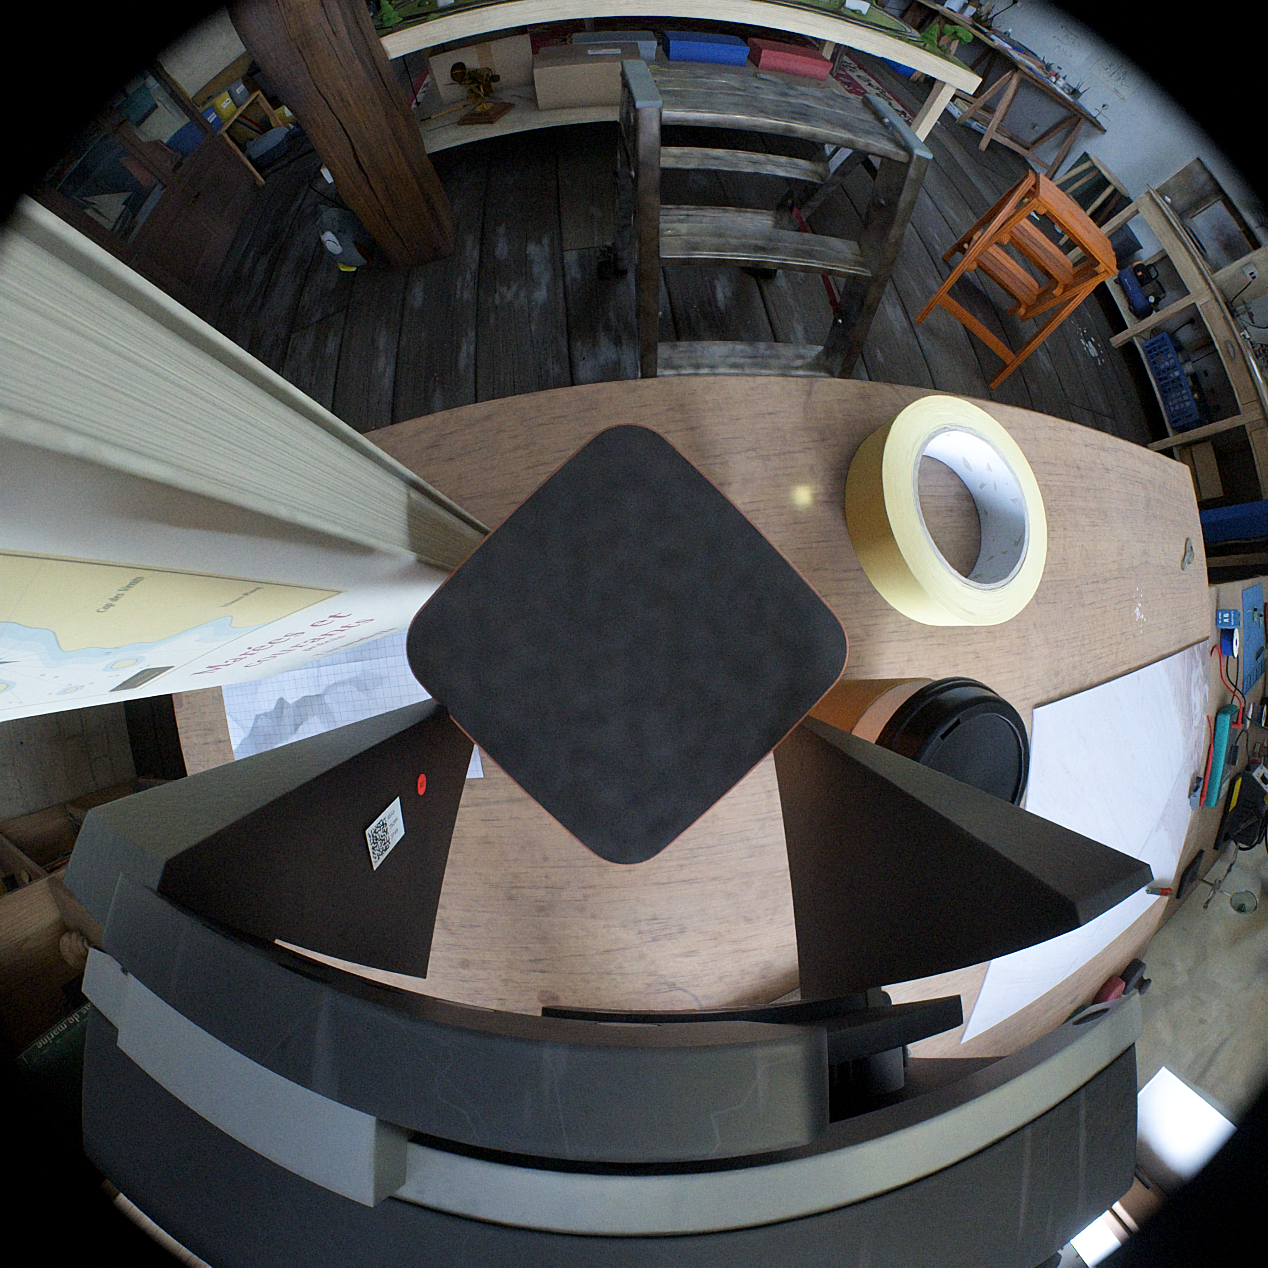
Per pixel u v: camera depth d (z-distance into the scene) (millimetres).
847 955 63
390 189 645
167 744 1021
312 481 61
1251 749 304
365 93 309
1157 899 238
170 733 1020
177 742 1022
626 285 1018
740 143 994
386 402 1012
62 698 57
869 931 58
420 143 590
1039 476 210
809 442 206
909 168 307
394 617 159
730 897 213
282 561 64
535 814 209
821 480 206
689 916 213
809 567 208
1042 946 224
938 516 209
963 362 1054
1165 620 220
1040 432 209
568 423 202
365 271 984
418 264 985
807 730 98
